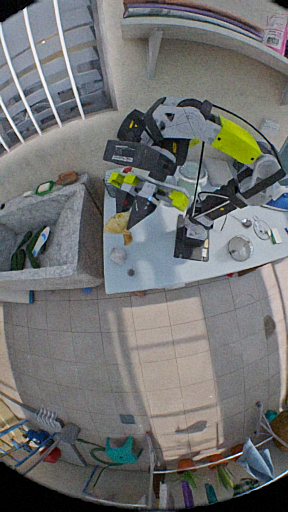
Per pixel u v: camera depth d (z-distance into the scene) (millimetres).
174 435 607
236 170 722
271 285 1203
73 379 880
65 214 675
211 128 171
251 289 1206
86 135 534
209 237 544
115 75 313
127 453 375
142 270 510
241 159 198
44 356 949
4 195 656
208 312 1150
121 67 286
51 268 514
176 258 524
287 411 463
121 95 399
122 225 251
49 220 844
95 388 860
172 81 362
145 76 336
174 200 224
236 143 176
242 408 686
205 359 979
